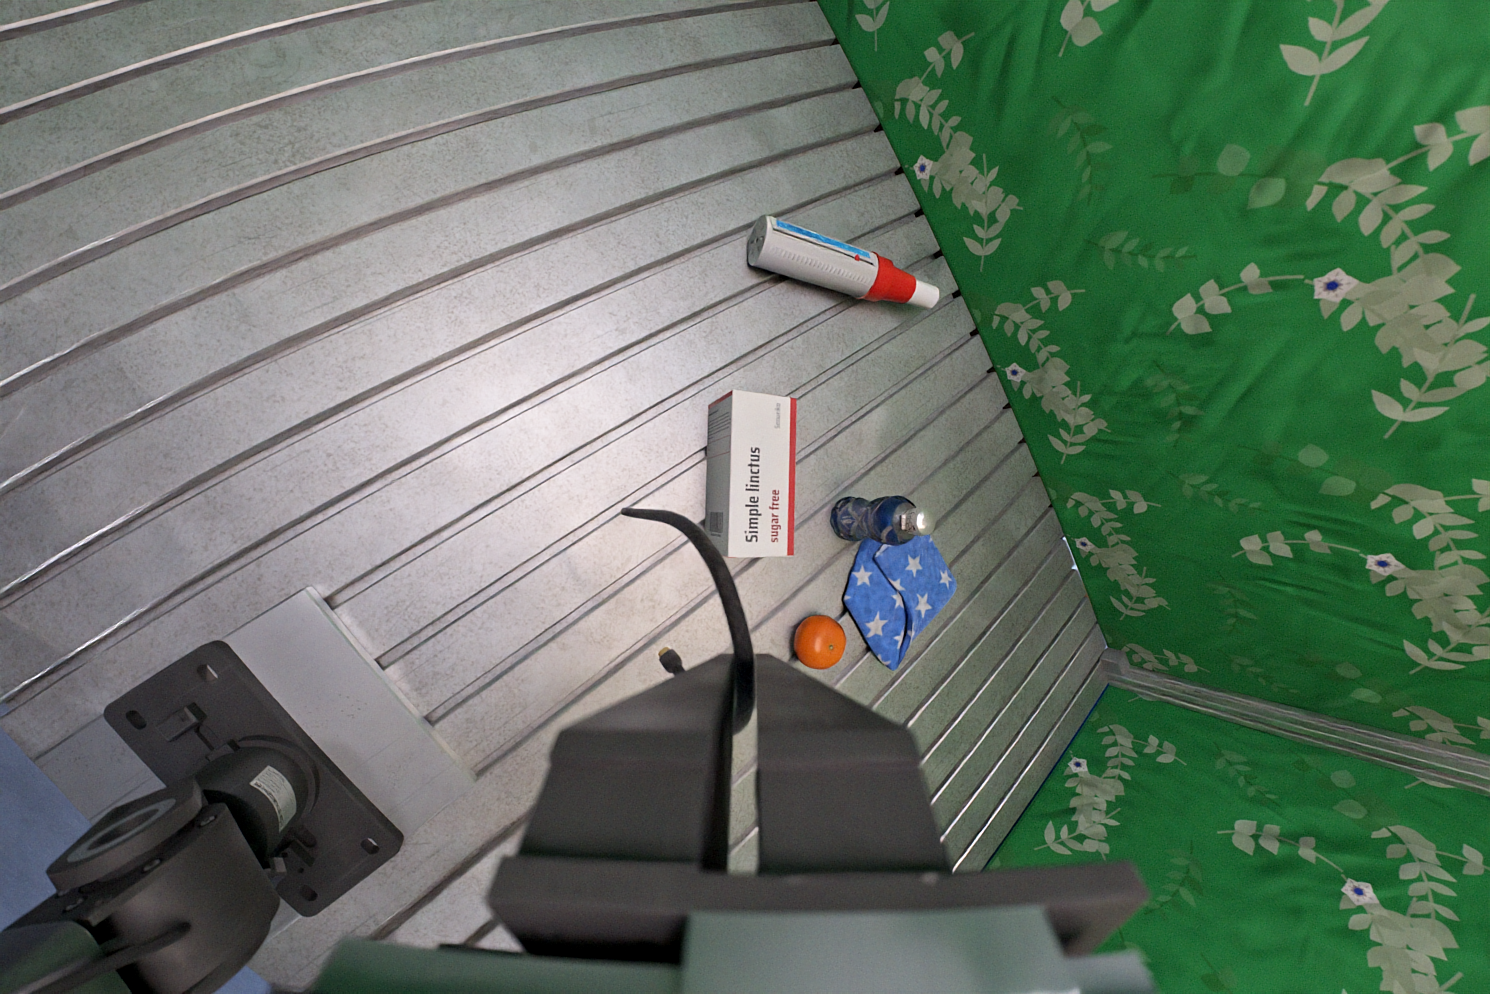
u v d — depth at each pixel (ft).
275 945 0.855
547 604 1.126
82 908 0.414
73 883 0.427
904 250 1.662
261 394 0.891
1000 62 1.247
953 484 1.736
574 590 1.154
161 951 0.449
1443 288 0.820
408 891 0.972
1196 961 1.213
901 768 0.209
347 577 0.952
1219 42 0.893
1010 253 1.552
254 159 0.879
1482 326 0.797
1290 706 1.578
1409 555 1.092
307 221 0.925
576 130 1.175
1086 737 2.032
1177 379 1.360
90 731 0.721
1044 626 1.965
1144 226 1.214
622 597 1.205
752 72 1.409
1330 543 1.240
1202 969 1.190
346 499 0.985
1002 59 1.239
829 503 1.495
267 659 0.856
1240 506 1.399
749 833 1.351
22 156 0.697
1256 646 1.584
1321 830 1.291
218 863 0.531
